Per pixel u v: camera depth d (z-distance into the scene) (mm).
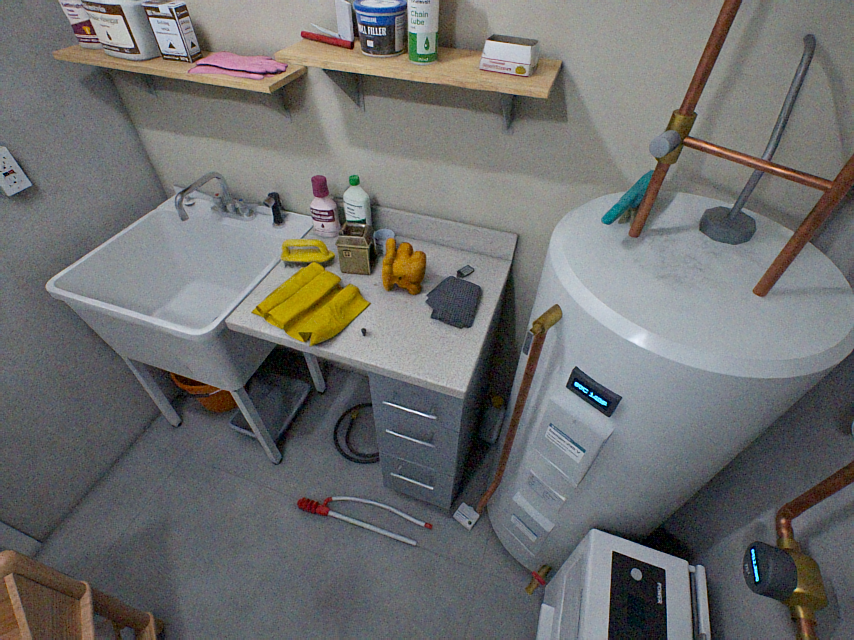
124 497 1743
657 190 814
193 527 1667
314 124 1307
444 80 906
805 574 714
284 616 1474
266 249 1583
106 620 1258
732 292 777
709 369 678
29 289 1368
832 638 732
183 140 1524
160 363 1484
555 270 843
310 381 2145
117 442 1824
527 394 985
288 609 1488
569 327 826
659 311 740
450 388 1044
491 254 1388
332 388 2118
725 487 1174
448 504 1590
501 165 1198
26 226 1318
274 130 1369
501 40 930
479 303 1242
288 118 1319
